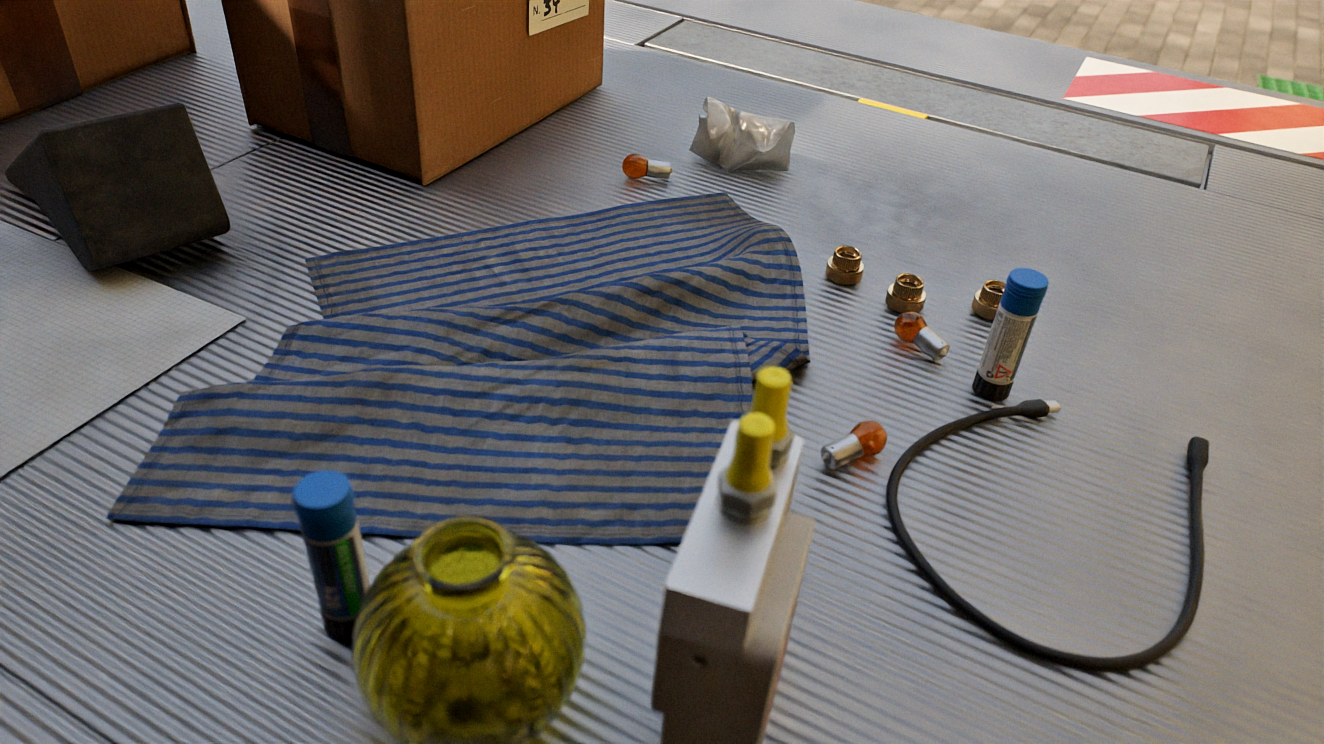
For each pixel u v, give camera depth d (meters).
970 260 0.824
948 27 1.320
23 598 0.494
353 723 0.450
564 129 0.982
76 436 0.589
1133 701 0.486
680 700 0.415
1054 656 0.498
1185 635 0.521
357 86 0.840
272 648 0.480
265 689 0.462
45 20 0.917
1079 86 1.170
